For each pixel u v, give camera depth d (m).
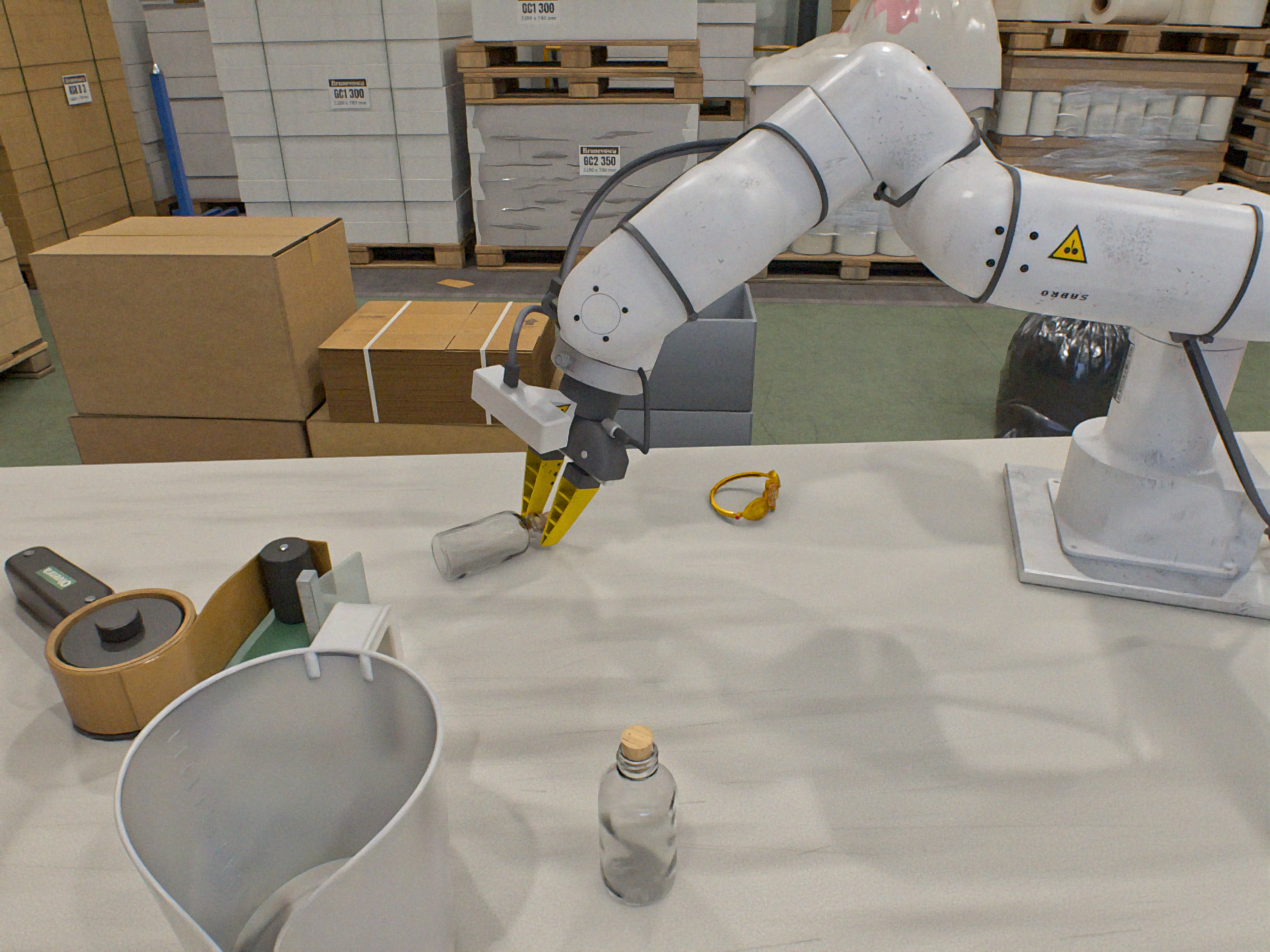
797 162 0.566
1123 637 0.617
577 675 0.585
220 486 0.820
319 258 2.080
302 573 0.588
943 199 0.520
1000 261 0.496
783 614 0.644
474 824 0.477
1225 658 0.595
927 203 0.538
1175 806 0.482
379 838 0.304
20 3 4.240
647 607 0.652
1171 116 4.146
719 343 1.914
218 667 0.572
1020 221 0.488
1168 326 0.518
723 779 0.505
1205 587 0.648
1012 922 0.421
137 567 0.699
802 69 4.056
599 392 0.656
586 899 0.435
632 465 0.856
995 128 4.370
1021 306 0.520
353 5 4.181
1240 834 0.464
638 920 0.425
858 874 0.447
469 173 4.954
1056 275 0.497
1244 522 0.647
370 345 1.974
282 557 0.607
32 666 0.590
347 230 4.713
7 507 0.785
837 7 5.337
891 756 0.520
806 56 4.082
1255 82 4.077
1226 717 0.544
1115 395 0.680
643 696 0.567
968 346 3.660
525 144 4.405
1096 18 4.063
